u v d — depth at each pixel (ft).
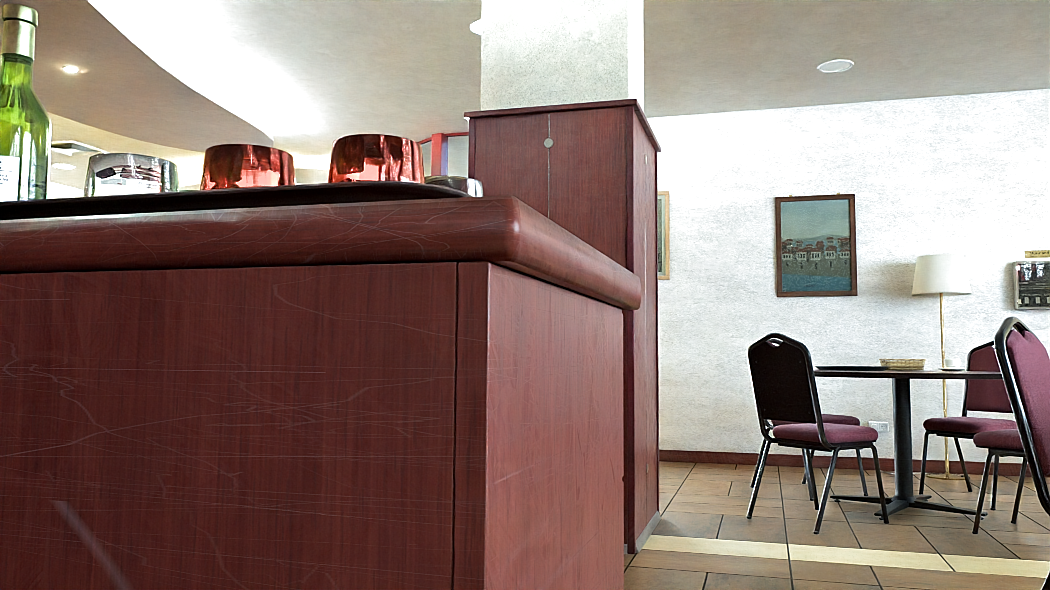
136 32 15.615
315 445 1.519
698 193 21.766
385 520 1.468
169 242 1.646
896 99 20.567
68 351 1.693
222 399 1.582
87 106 19.466
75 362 1.685
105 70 16.982
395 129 23.642
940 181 20.158
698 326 21.480
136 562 1.605
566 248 1.811
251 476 1.551
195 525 1.575
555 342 1.901
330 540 1.495
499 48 12.685
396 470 1.470
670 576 10.126
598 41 12.253
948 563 10.892
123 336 1.658
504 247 1.453
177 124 20.932
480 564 1.413
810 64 18.170
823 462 20.328
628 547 11.275
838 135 20.909
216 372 1.591
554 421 1.881
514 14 12.663
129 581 1.606
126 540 1.616
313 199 1.761
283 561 1.517
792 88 19.792
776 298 20.997
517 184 12.187
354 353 1.512
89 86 18.007
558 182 12.013
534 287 1.735
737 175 21.524
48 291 1.720
